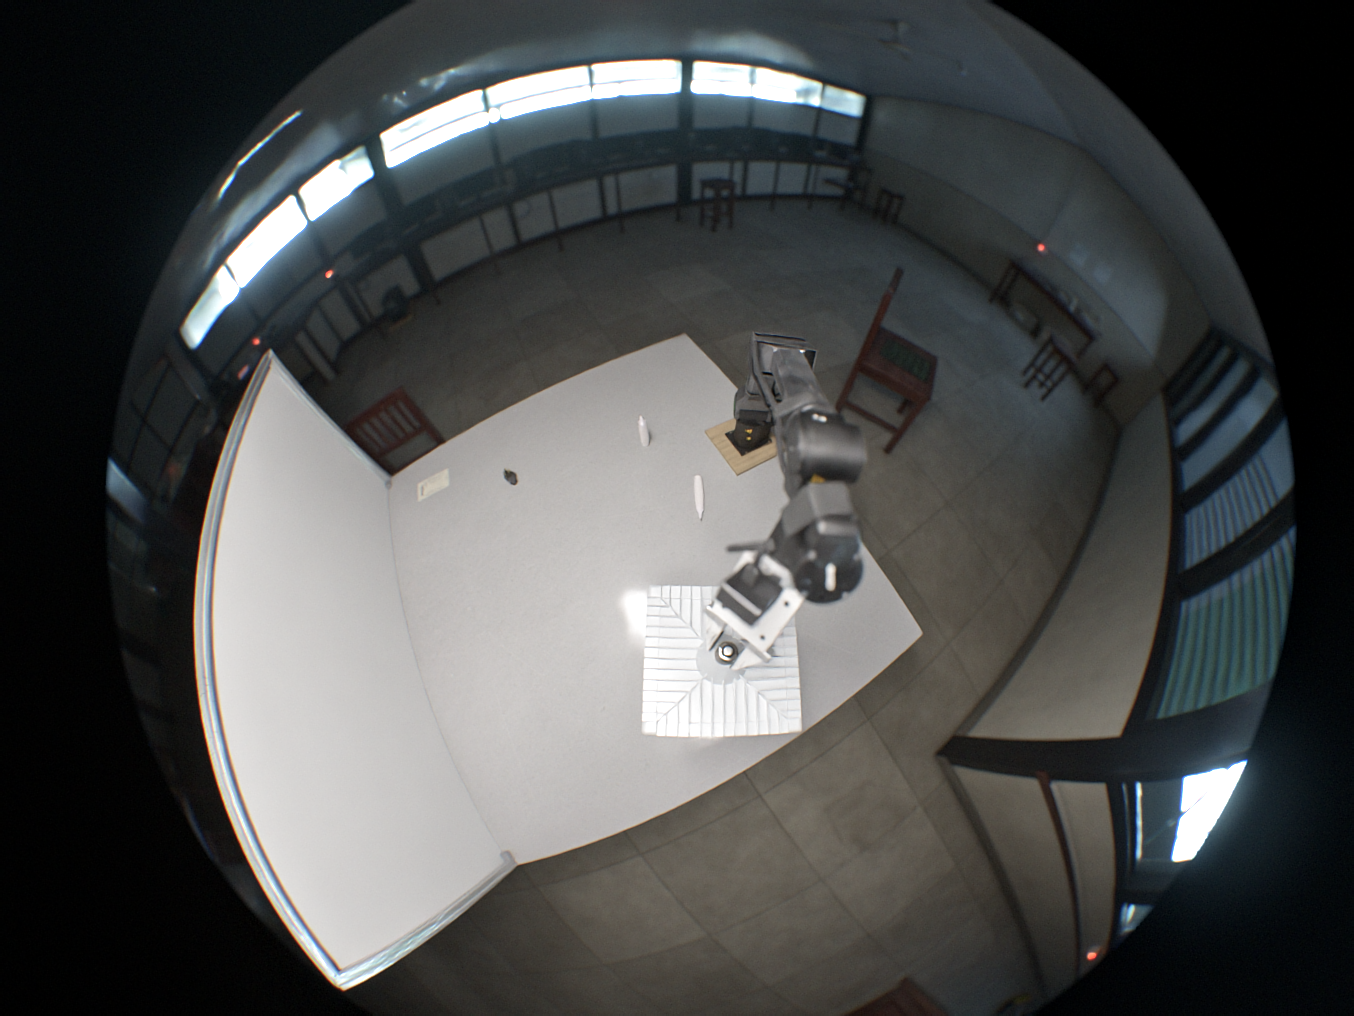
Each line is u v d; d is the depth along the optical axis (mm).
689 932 932
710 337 2393
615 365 1021
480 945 714
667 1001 658
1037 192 1765
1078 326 2224
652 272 2817
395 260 2317
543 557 768
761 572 313
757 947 879
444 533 783
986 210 2647
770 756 1346
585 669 673
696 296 2634
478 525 795
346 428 1046
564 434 909
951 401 2267
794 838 1172
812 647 703
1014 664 1427
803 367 394
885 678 1484
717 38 1179
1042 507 1915
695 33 1063
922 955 689
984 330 2843
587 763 593
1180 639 458
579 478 854
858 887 1021
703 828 1200
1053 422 2330
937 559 1738
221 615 159
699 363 1028
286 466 394
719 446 890
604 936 890
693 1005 644
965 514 1862
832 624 723
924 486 1930
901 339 1737
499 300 2695
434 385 2223
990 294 3370
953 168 2557
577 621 713
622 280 2754
